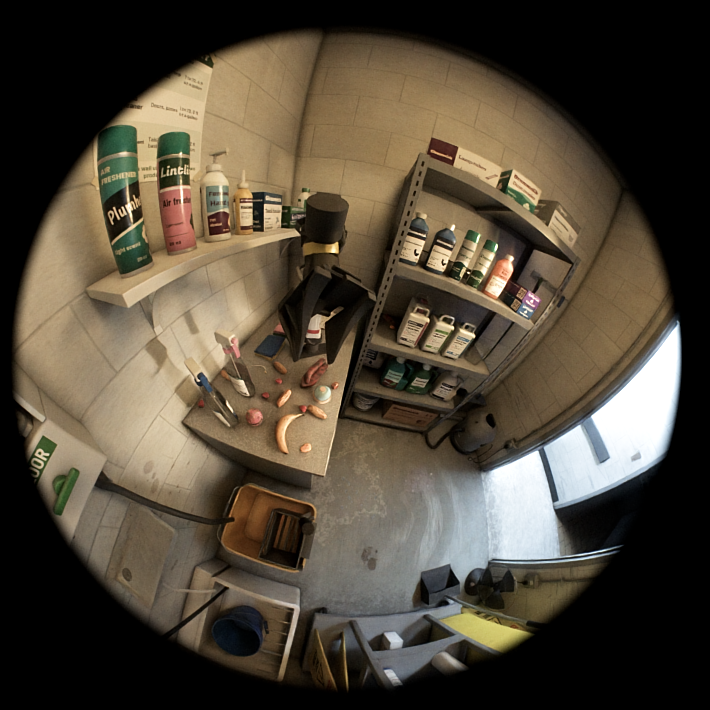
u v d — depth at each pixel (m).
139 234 0.129
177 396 0.446
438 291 1.019
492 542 0.794
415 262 0.672
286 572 0.636
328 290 0.228
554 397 0.814
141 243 0.140
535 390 1.013
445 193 0.623
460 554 0.766
